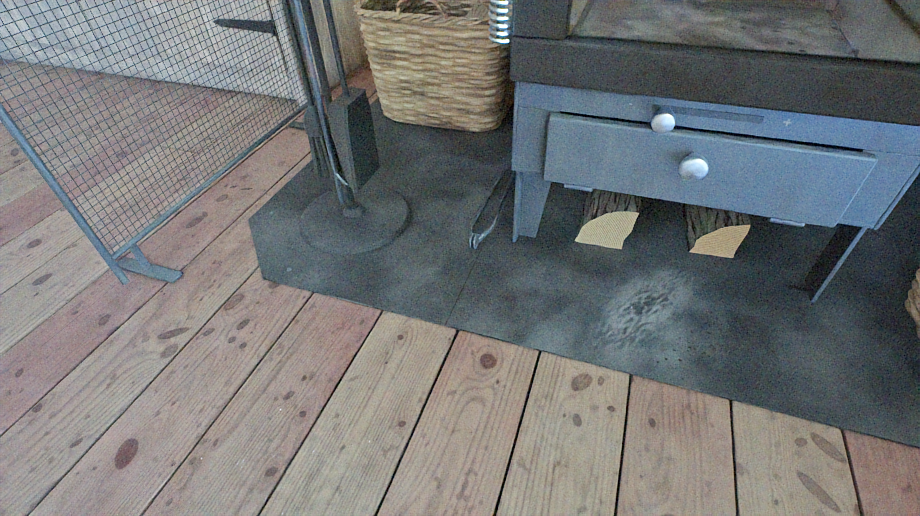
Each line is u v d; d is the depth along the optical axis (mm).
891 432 548
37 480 541
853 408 571
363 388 615
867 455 534
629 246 791
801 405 576
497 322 683
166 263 800
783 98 496
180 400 610
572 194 901
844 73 464
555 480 524
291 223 862
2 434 586
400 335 675
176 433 577
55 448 568
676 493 511
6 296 754
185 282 765
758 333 655
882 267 739
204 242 837
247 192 945
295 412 593
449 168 979
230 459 552
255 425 582
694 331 661
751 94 503
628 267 755
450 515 501
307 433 576
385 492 526
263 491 525
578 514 498
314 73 666
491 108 1033
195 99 1266
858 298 695
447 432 568
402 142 1062
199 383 628
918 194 870
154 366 649
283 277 762
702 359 627
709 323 670
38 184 990
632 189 637
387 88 1064
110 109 1237
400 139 1072
